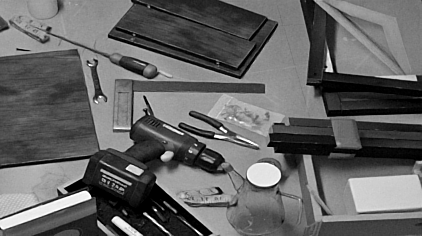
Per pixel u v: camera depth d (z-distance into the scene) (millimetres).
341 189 2021
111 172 1900
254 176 1796
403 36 2319
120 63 2206
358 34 2317
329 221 1894
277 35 2303
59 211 1699
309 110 2163
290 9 2360
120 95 2155
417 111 2161
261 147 2093
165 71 2218
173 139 2019
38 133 2074
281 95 2187
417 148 2001
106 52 2247
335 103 2144
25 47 2248
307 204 1963
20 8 2327
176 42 2236
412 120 2062
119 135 2098
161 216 1942
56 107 2120
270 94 2187
